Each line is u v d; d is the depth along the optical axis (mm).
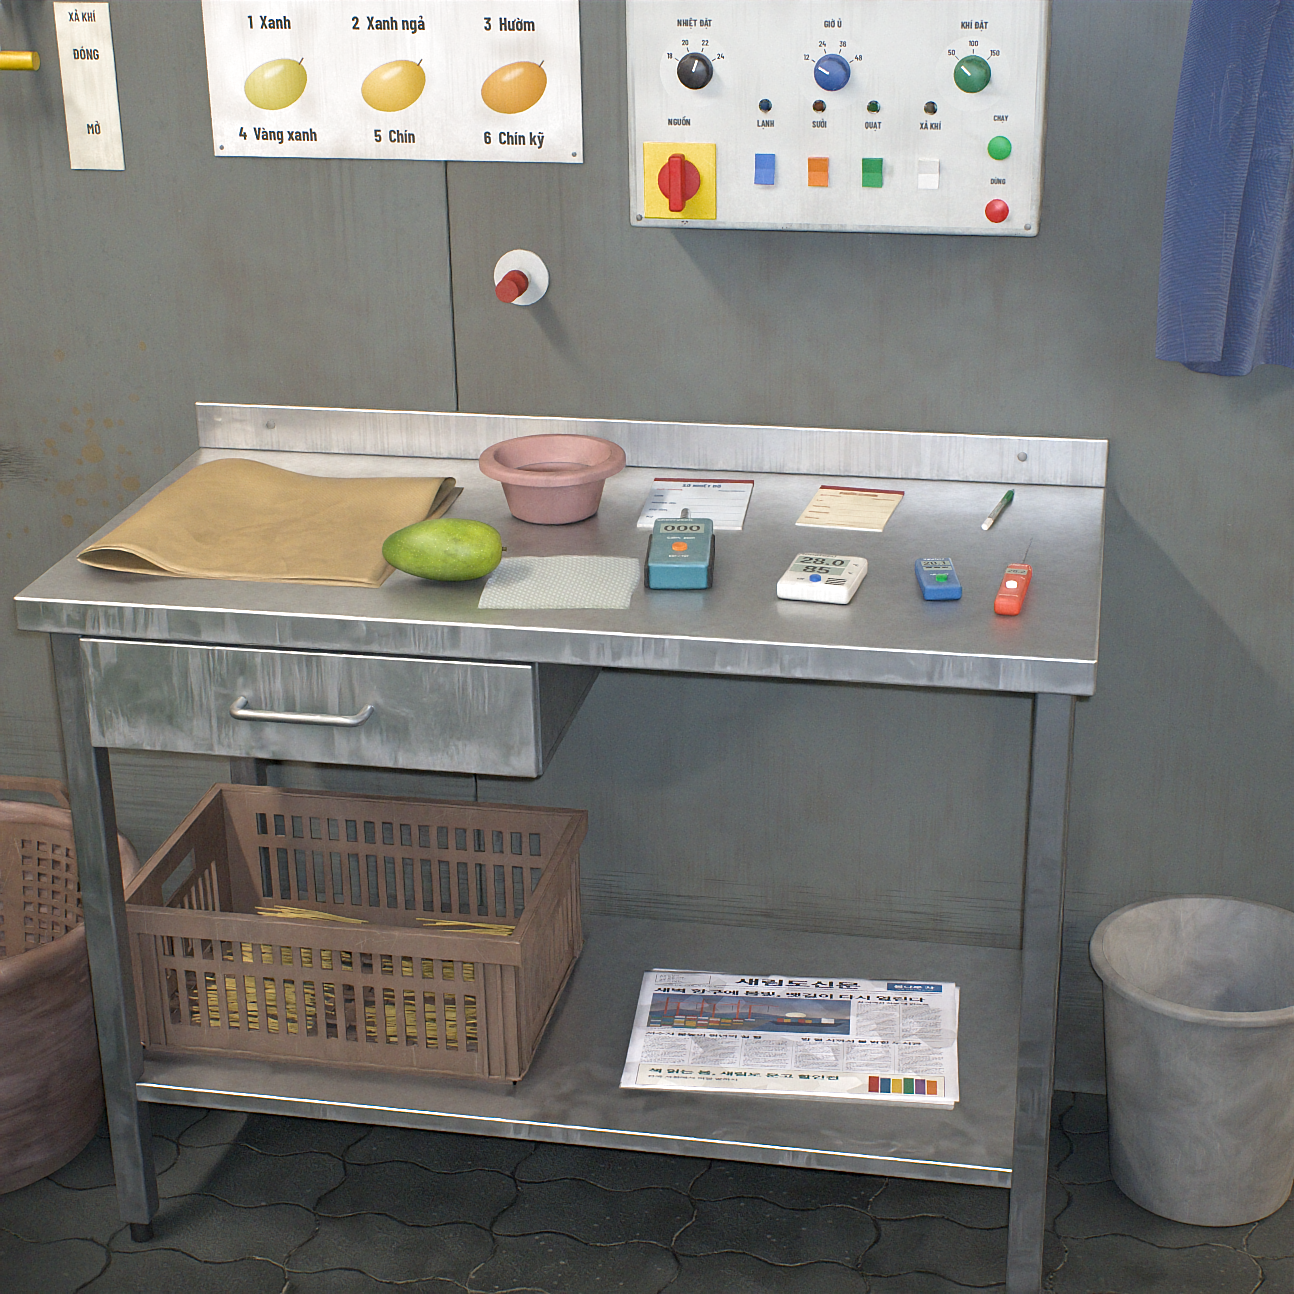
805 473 2845
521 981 2698
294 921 2704
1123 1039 2797
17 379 3026
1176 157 2562
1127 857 2970
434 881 3031
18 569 3130
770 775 3025
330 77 2792
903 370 2792
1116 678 2883
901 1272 2764
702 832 3076
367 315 2899
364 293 2889
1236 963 2953
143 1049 2828
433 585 2510
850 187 2597
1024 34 2500
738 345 2820
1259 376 2711
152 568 2570
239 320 2935
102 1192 2940
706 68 2563
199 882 2993
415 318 2888
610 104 2742
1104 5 2593
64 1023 2872
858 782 3004
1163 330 2619
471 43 2743
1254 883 2949
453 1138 3037
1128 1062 2801
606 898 3141
